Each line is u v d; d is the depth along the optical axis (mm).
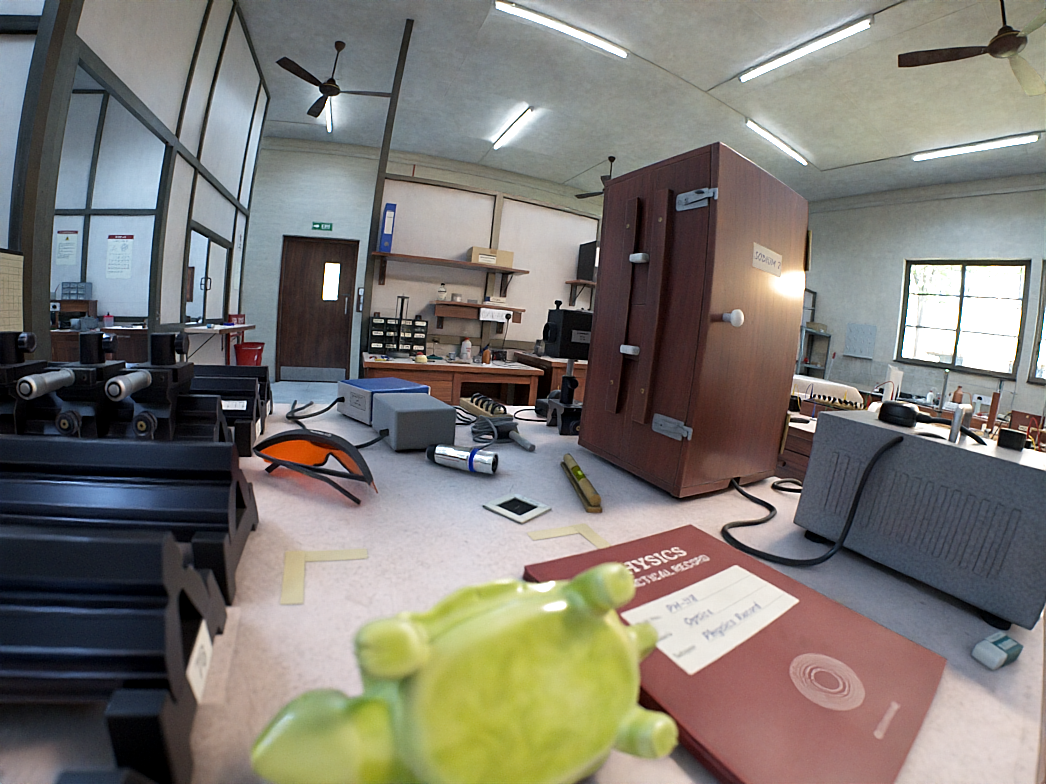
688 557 305
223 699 137
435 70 3302
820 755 119
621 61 2915
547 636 135
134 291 3414
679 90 3194
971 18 1301
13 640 80
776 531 379
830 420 339
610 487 488
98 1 879
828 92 2552
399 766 98
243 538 248
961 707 132
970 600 203
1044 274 2397
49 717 93
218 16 1879
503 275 3268
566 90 3542
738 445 480
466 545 326
